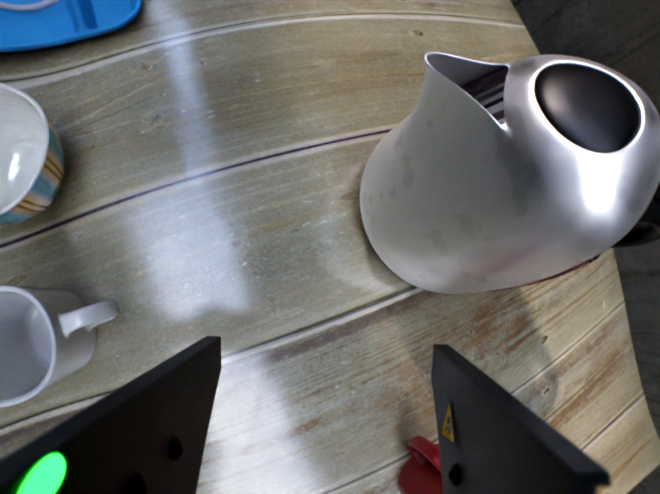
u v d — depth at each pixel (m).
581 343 0.437
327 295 0.346
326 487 0.322
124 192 0.305
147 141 0.316
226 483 0.298
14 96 0.219
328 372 0.338
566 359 0.425
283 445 0.318
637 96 0.148
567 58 0.164
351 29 0.390
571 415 0.421
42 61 0.290
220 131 0.336
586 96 0.150
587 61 0.162
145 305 0.301
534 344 0.409
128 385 0.058
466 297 0.387
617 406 0.453
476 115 0.181
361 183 0.337
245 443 0.309
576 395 0.426
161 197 0.315
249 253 0.331
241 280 0.327
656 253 0.505
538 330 0.413
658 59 0.427
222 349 0.315
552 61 0.164
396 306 0.363
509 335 0.399
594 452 0.429
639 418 0.466
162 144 0.320
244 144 0.341
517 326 0.403
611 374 0.454
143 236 0.307
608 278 0.470
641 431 0.464
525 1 0.572
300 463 0.319
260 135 0.346
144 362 0.294
